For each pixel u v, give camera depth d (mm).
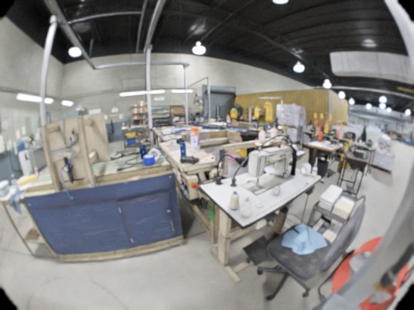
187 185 1108
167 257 1273
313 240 795
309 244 745
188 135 2184
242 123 3883
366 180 2183
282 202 834
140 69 7850
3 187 451
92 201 979
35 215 684
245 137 1602
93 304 537
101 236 1069
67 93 5992
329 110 5147
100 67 3602
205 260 1249
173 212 1371
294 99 6747
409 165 1974
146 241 1282
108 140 7874
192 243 1483
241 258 1241
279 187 945
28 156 2671
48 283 447
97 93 7005
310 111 6052
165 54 8259
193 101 9957
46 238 748
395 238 51
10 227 669
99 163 1349
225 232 1015
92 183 968
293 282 837
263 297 774
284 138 1366
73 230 919
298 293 707
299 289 743
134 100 8206
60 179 853
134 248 1254
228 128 3546
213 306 753
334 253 421
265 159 965
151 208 1237
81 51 2147
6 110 1416
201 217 1685
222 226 1046
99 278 842
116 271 989
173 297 829
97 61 6414
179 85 9118
